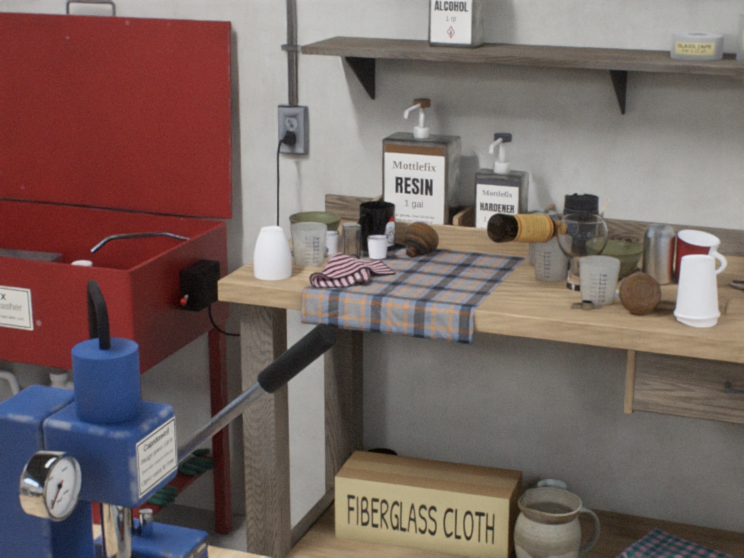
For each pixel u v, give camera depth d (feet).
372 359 11.546
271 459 9.898
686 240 9.453
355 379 11.319
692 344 8.380
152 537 5.204
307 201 11.351
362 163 11.074
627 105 10.163
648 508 11.011
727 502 10.752
